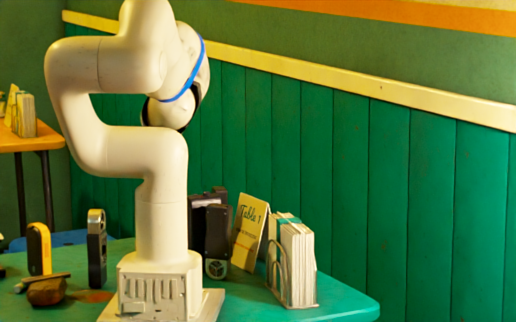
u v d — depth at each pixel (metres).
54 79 1.604
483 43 1.921
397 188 2.193
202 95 1.856
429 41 2.069
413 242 2.157
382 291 2.279
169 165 1.737
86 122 1.703
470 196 1.975
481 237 1.956
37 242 1.977
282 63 2.587
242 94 2.825
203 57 1.798
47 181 3.434
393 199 2.210
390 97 2.173
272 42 2.669
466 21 1.960
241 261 2.080
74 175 4.322
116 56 1.579
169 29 1.653
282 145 2.642
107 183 3.939
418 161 2.117
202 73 1.834
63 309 1.855
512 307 1.893
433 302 2.112
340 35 2.369
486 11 1.906
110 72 1.582
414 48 2.117
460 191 2.001
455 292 2.043
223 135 2.959
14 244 3.266
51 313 1.835
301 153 2.556
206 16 3.023
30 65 4.247
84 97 1.672
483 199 1.941
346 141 2.362
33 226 1.996
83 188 4.223
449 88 2.024
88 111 1.703
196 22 3.091
